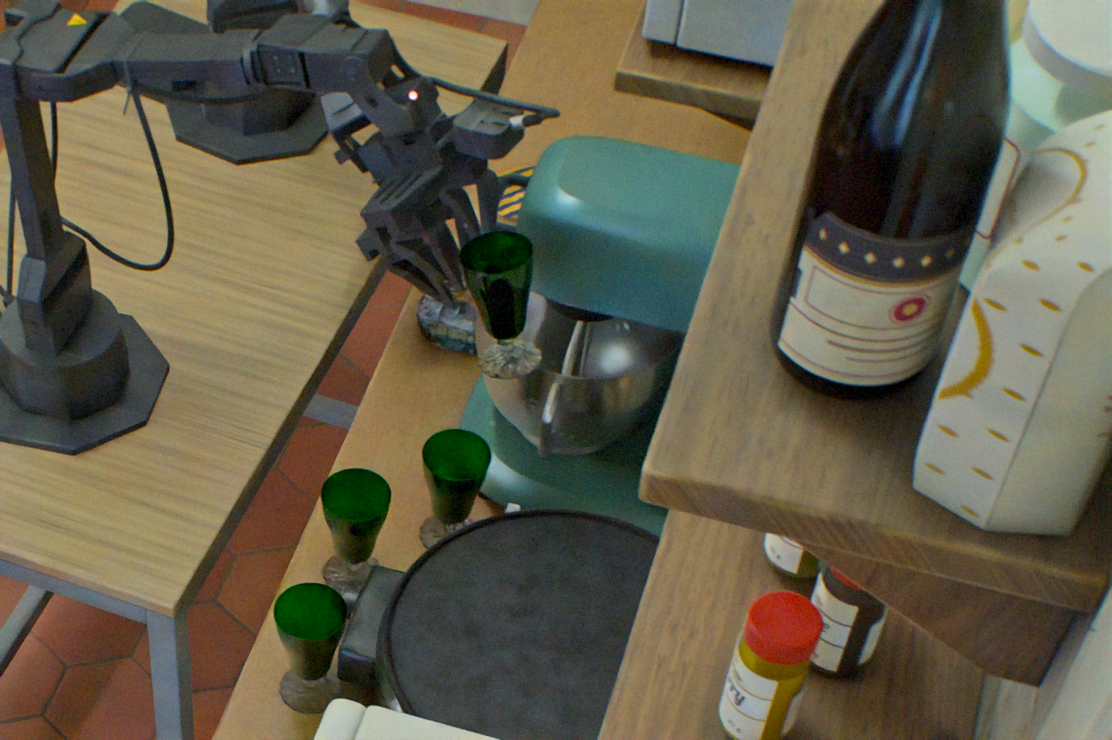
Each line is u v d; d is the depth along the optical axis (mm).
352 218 2424
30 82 1895
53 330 2153
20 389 2208
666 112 2466
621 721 1279
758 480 982
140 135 2511
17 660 3113
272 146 2485
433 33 2626
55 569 2118
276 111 2478
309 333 2314
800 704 1286
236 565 3220
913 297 950
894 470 986
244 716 1953
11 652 2967
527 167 2405
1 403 2239
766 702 1221
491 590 1939
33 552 2129
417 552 2070
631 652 1310
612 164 1887
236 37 1836
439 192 1822
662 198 1860
